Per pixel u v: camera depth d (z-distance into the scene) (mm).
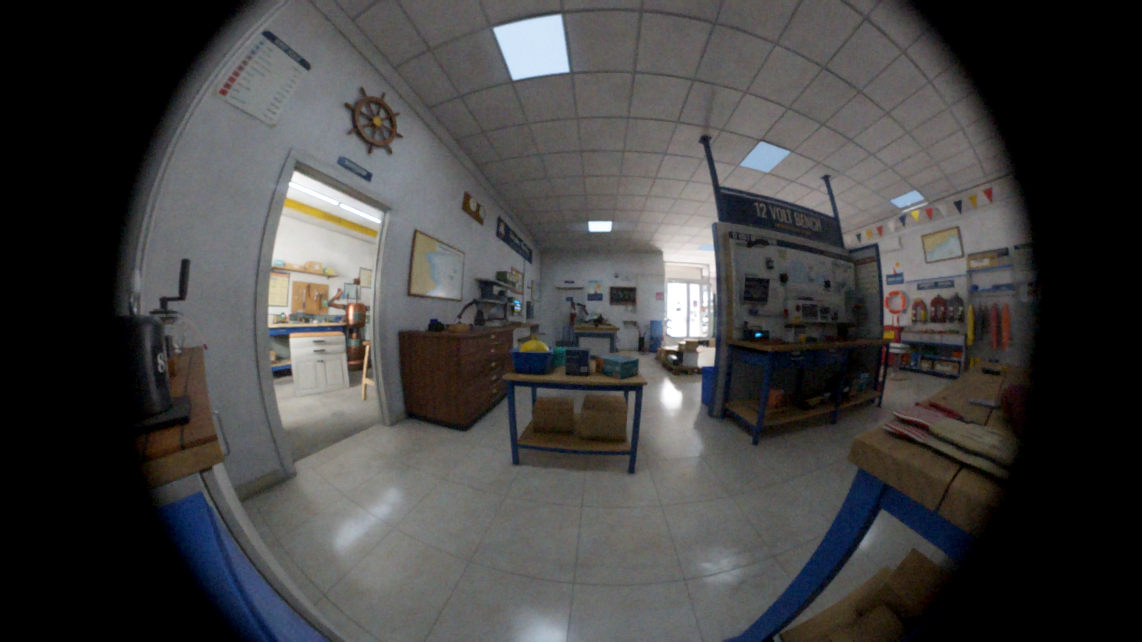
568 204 3937
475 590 412
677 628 269
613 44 951
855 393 1286
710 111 1477
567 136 2138
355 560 331
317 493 526
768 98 1062
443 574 441
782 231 1834
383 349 1491
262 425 434
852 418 1152
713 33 668
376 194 1242
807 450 1018
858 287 1574
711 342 7241
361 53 523
